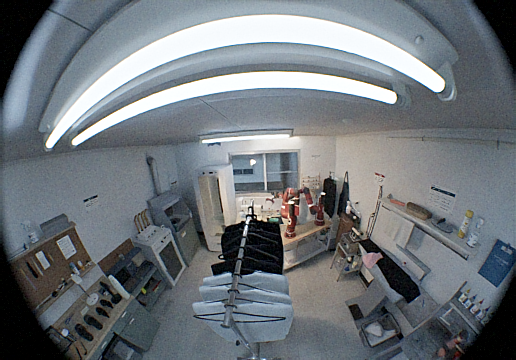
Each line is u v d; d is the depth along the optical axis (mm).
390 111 531
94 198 843
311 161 2780
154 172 1957
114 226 1082
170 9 65
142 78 160
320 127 1485
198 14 83
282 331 516
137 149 1643
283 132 1703
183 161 2798
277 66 289
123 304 505
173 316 999
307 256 2190
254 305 403
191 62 166
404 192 1028
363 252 1188
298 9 87
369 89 199
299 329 969
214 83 204
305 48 153
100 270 651
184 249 2012
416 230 792
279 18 76
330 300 1312
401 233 875
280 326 489
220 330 485
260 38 94
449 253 346
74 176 587
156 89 299
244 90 444
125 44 79
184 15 79
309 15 93
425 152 734
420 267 569
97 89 85
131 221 1411
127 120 469
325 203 2705
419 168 822
